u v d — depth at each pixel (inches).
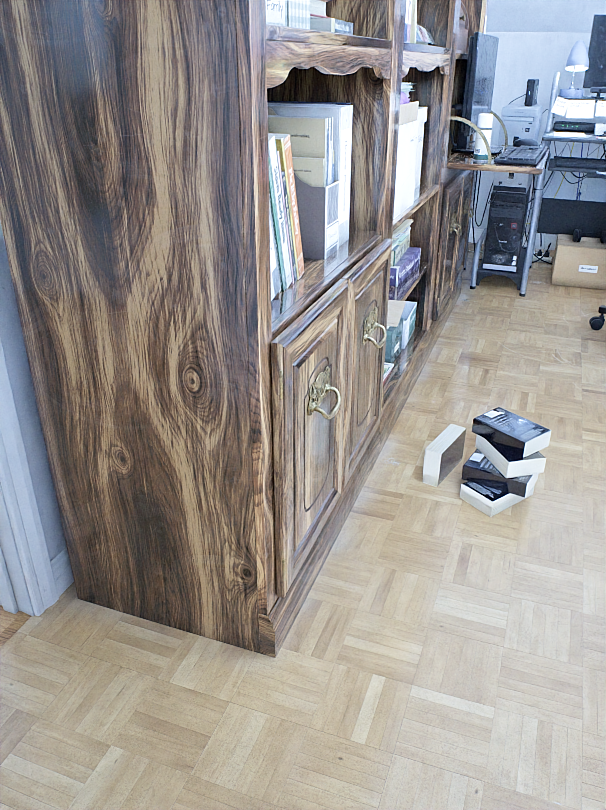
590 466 75.58
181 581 50.99
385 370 83.37
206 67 33.17
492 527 65.68
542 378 96.51
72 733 45.19
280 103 59.10
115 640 52.65
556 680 49.28
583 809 40.49
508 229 126.52
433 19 83.36
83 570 54.64
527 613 55.39
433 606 56.15
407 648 52.10
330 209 55.38
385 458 77.02
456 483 72.51
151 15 32.93
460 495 69.96
